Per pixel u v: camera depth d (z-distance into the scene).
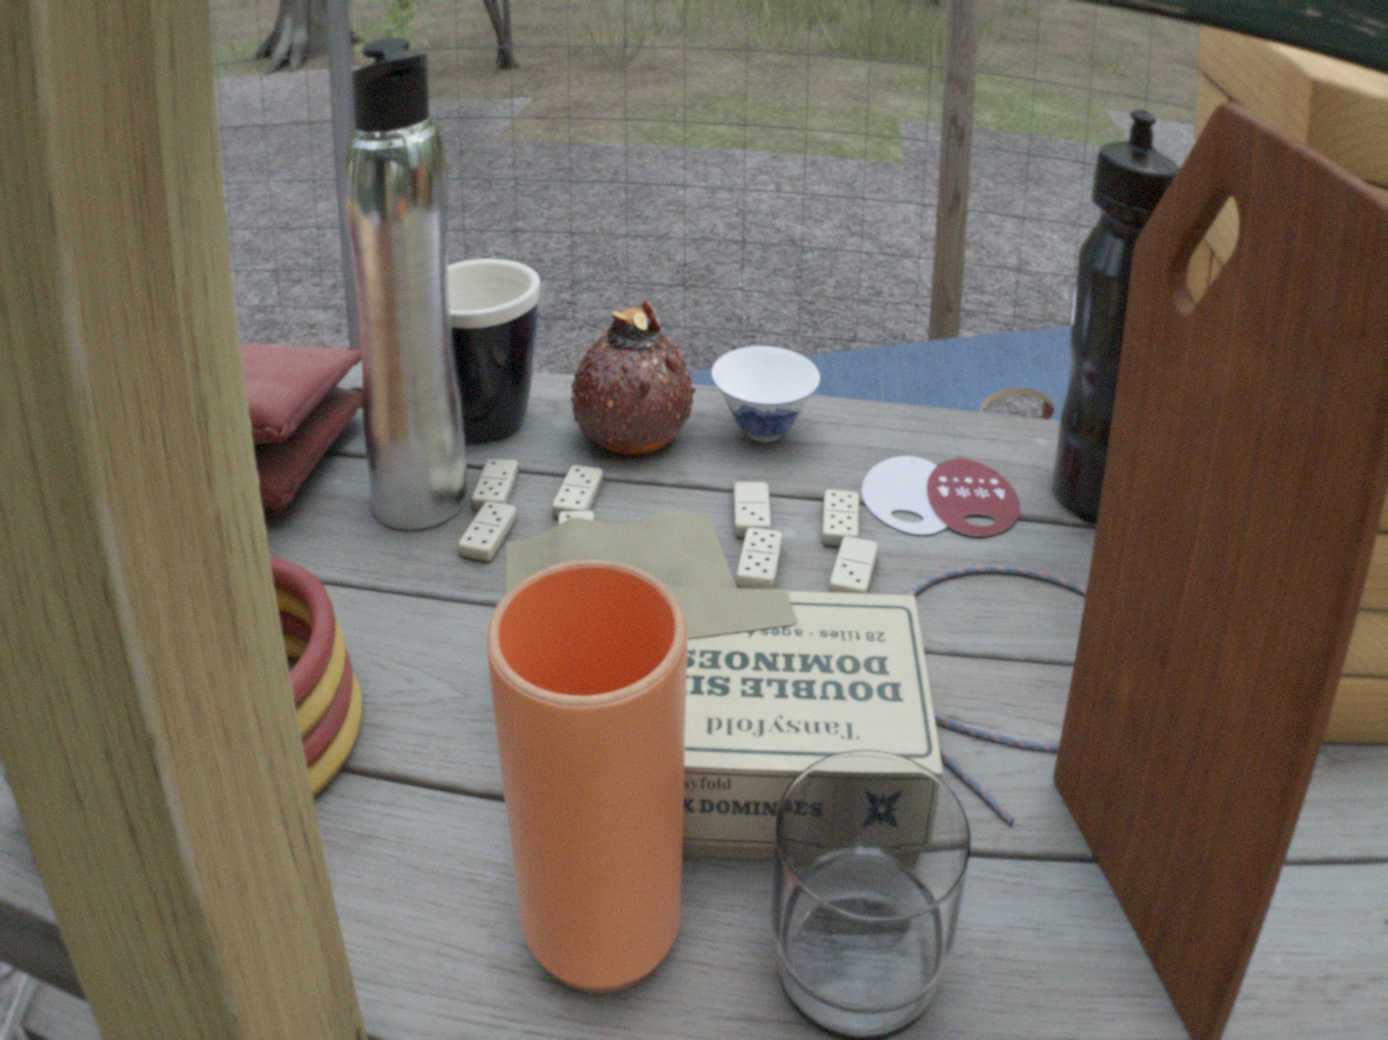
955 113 2.514
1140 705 0.481
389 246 0.670
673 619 0.438
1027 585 0.710
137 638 0.262
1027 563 0.729
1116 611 0.499
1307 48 0.241
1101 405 0.735
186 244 0.275
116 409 0.247
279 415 0.726
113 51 0.228
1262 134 0.360
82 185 0.223
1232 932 0.410
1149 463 0.462
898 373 2.284
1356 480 0.329
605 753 0.406
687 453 0.829
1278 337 0.366
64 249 0.220
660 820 0.436
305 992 0.369
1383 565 0.532
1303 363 0.353
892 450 0.838
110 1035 0.340
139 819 0.286
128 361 0.251
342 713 0.569
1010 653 0.657
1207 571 0.424
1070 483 0.768
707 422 0.866
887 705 0.541
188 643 0.289
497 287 0.861
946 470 0.814
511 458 0.821
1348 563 0.335
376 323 0.694
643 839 0.432
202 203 0.281
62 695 0.273
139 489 0.260
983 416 0.884
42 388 0.234
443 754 0.584
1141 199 0.675
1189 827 0.443
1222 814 0.418
